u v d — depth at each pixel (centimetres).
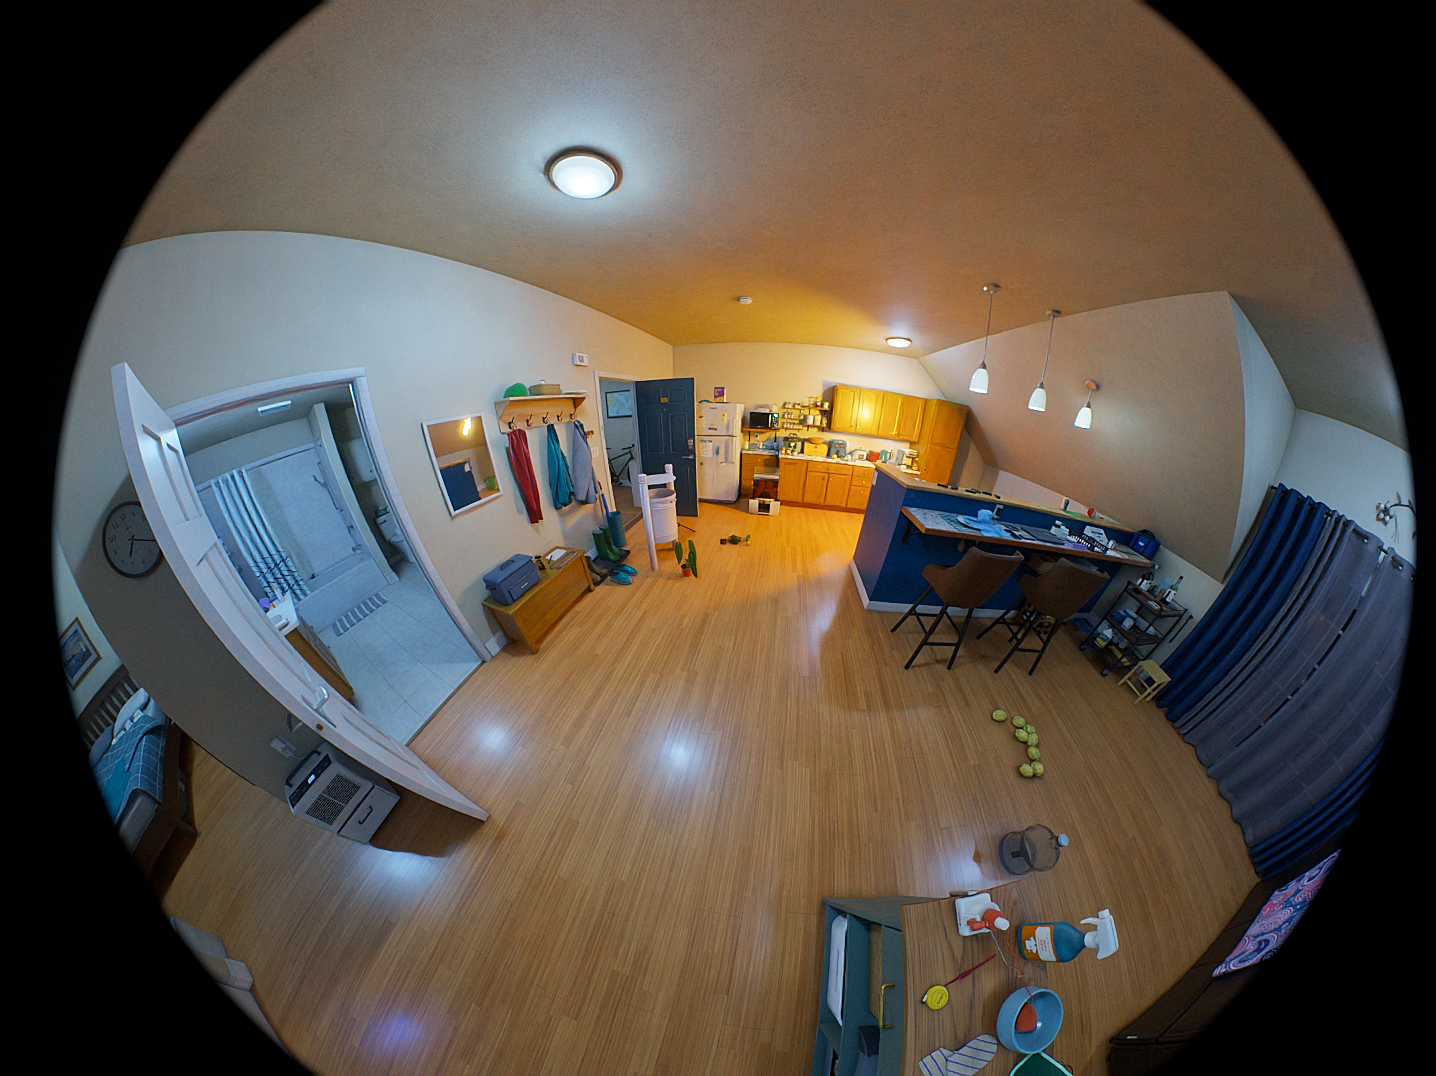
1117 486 130.8
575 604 221.1
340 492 144.5
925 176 45.2
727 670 171.3
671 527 266.6
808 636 199.2
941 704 136.4
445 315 87.0
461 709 115.8
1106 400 100.5
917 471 375.8
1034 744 92.4
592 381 238.5
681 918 52.6
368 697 94.5
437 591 117.6
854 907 42.0
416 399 88.9
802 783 106.0
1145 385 62.0
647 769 110.4
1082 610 176.4
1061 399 146.7
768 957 39.6
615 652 178.8
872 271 132.4
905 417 363.5
